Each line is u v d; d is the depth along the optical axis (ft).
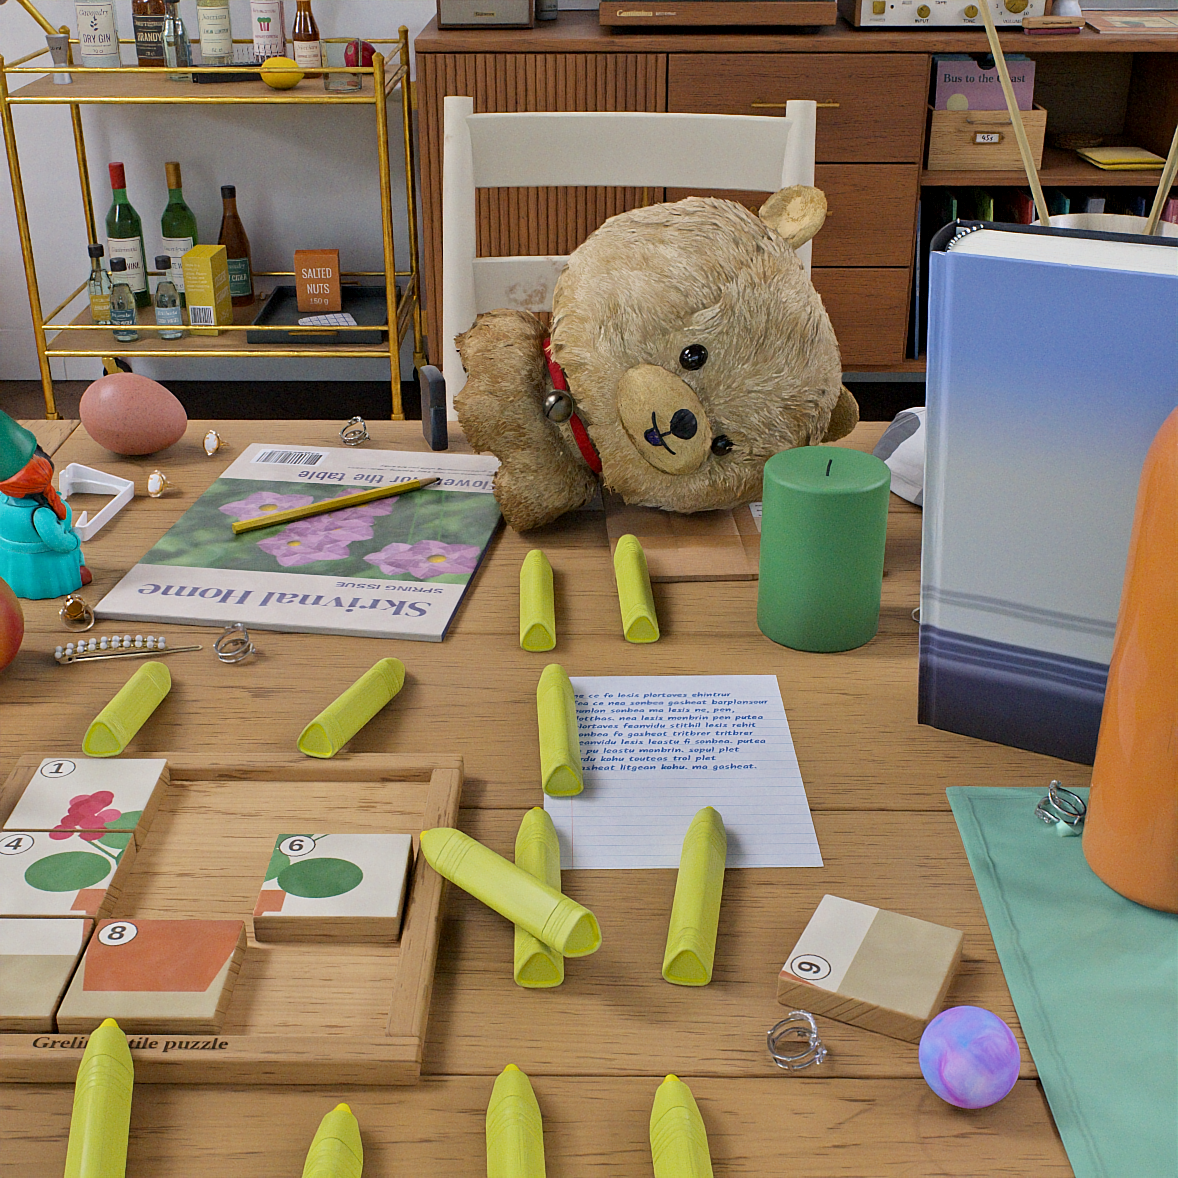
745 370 3.198
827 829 2.475
